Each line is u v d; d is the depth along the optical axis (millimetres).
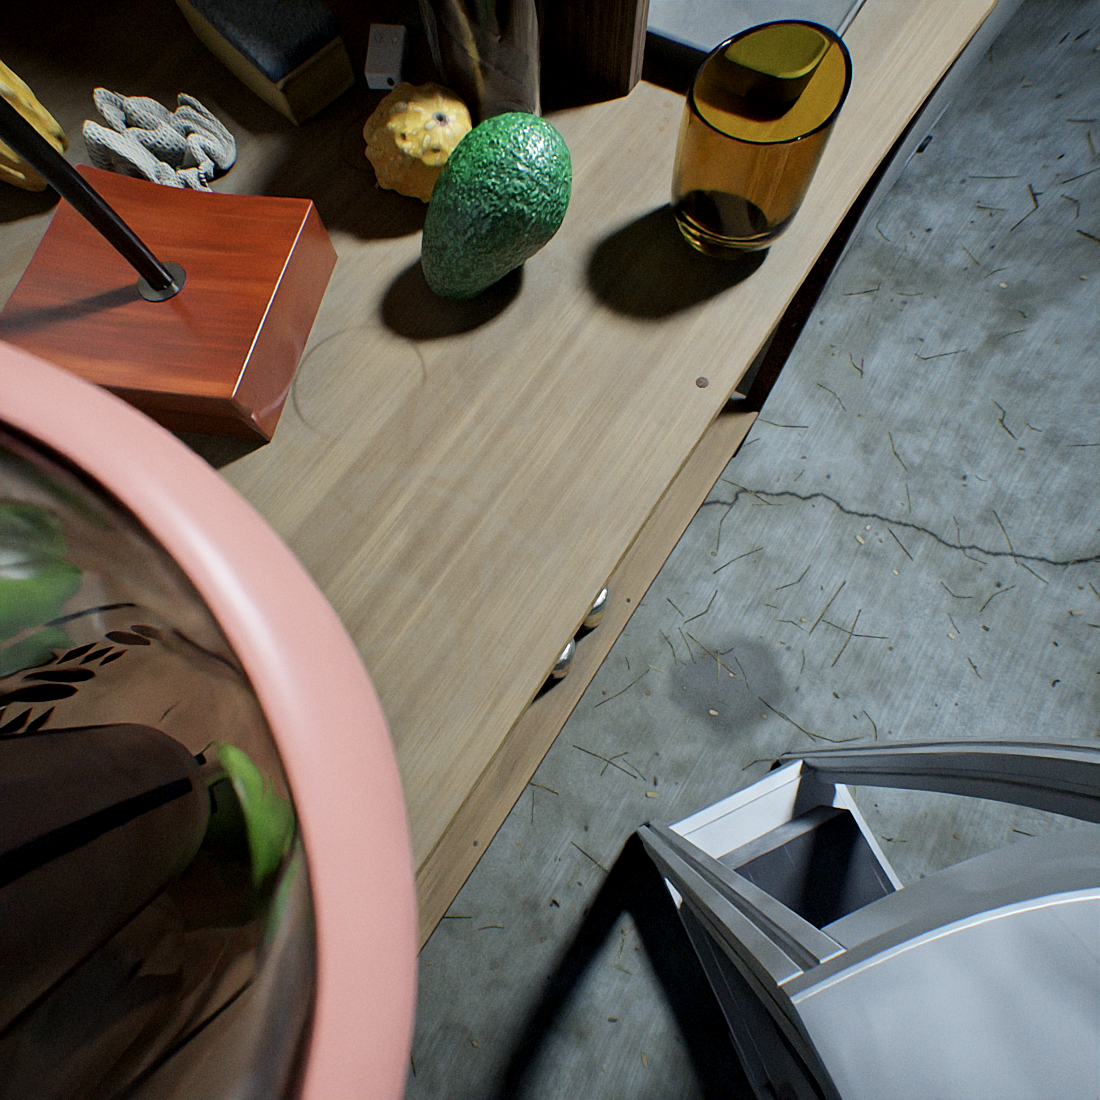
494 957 936
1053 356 1237
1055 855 316
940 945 277
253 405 321
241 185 418
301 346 359
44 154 271
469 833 845
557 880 969
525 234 318
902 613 1079
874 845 833
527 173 299
